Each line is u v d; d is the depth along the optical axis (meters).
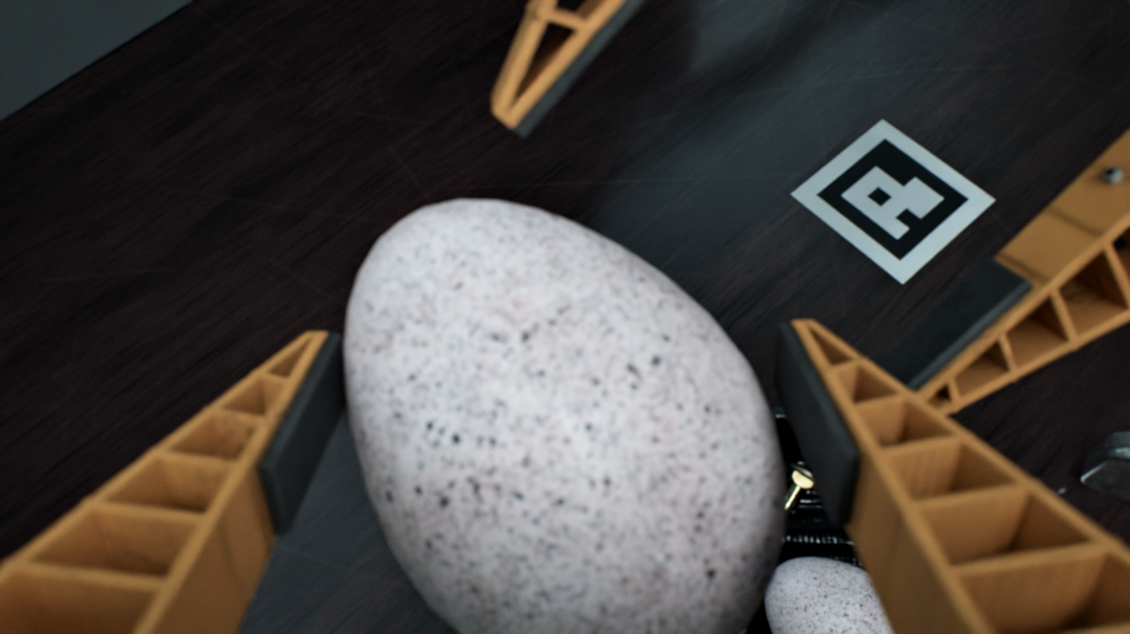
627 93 0.580
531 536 0.098
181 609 0.074
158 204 0.568
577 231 0.116
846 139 0.547
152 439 0.487
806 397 0.106
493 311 0.103
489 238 0.109
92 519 0.084
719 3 0.613
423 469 0.102
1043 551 0.074
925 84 0.563
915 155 0.536
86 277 0.545
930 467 0.091
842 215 0.519
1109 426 0.444
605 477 0.097
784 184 0.534
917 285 0.493
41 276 0.548
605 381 0.100
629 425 0.098
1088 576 0.075
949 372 0.121
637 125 0.566
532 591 0.099
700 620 0.105
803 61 0.581
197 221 0.558
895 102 0.558
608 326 0.103
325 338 0.120
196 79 0.621
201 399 0.496
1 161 0.599
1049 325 0.124
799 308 0.492
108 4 0.617
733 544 0.104
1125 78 0.552
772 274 0.504
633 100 0.576
